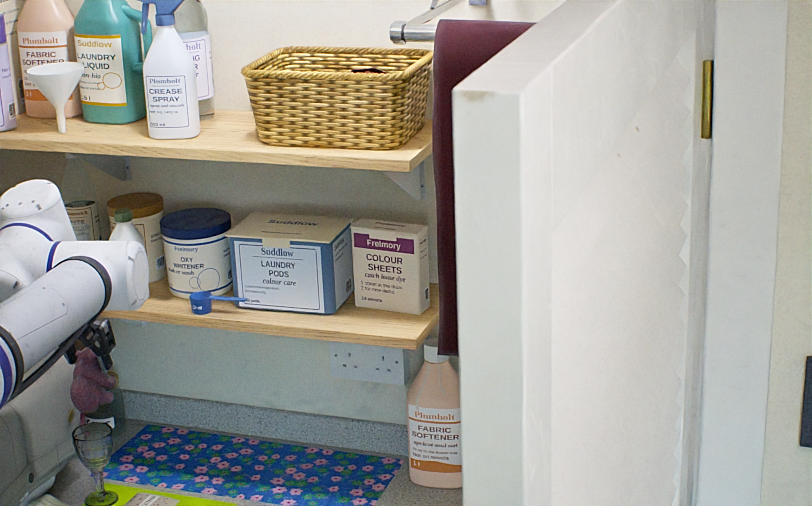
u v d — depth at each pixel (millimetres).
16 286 1939
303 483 2534
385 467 2582
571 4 851
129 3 2507
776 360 1387
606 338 929
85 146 2343
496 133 648
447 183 1953
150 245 2520
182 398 2753
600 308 899
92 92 2439
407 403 2471
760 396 1389
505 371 688
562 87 717
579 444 857
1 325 1588
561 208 736
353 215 2505
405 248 2322
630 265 1036
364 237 2349
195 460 2631
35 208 2033
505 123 645
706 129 1323
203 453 2656
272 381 2682
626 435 1052
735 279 1357
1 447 2277
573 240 824
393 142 2208
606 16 820
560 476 816
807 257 1341
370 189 2476
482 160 655
